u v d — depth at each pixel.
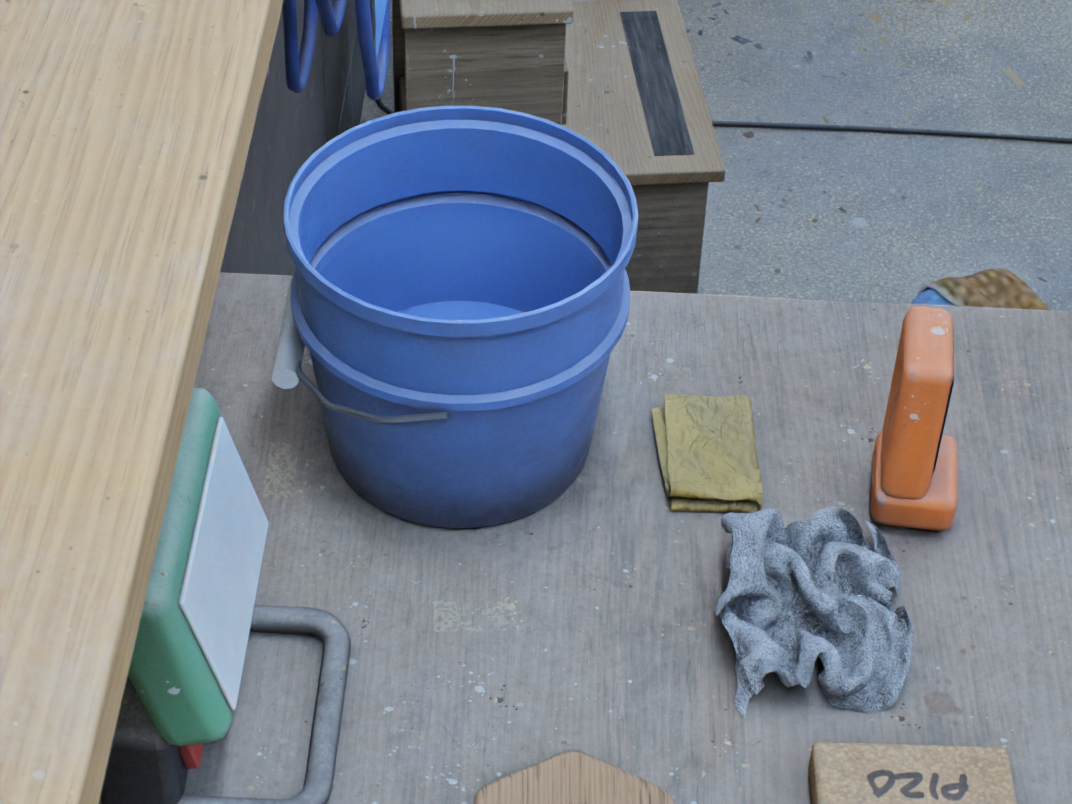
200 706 1.073
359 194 1.335
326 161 1.299
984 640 1.266
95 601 0.504
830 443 1.388
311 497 1.340
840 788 1.150
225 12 0.693
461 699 1.224
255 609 1.249
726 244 2.914
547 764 1.169
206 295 0.601
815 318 1.480
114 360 0.567
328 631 1.240
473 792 1.175
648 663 1.247
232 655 1.102
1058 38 3.317
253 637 1.254
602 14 2.875
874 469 1.331
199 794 1.170
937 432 1.265
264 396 1.407
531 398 1.229
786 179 3.027
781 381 1.431
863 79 3.218
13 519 0.523
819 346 1.458
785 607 1.278
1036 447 1.390
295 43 1.871
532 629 1.264
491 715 1.216
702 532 1.326
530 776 1.162
